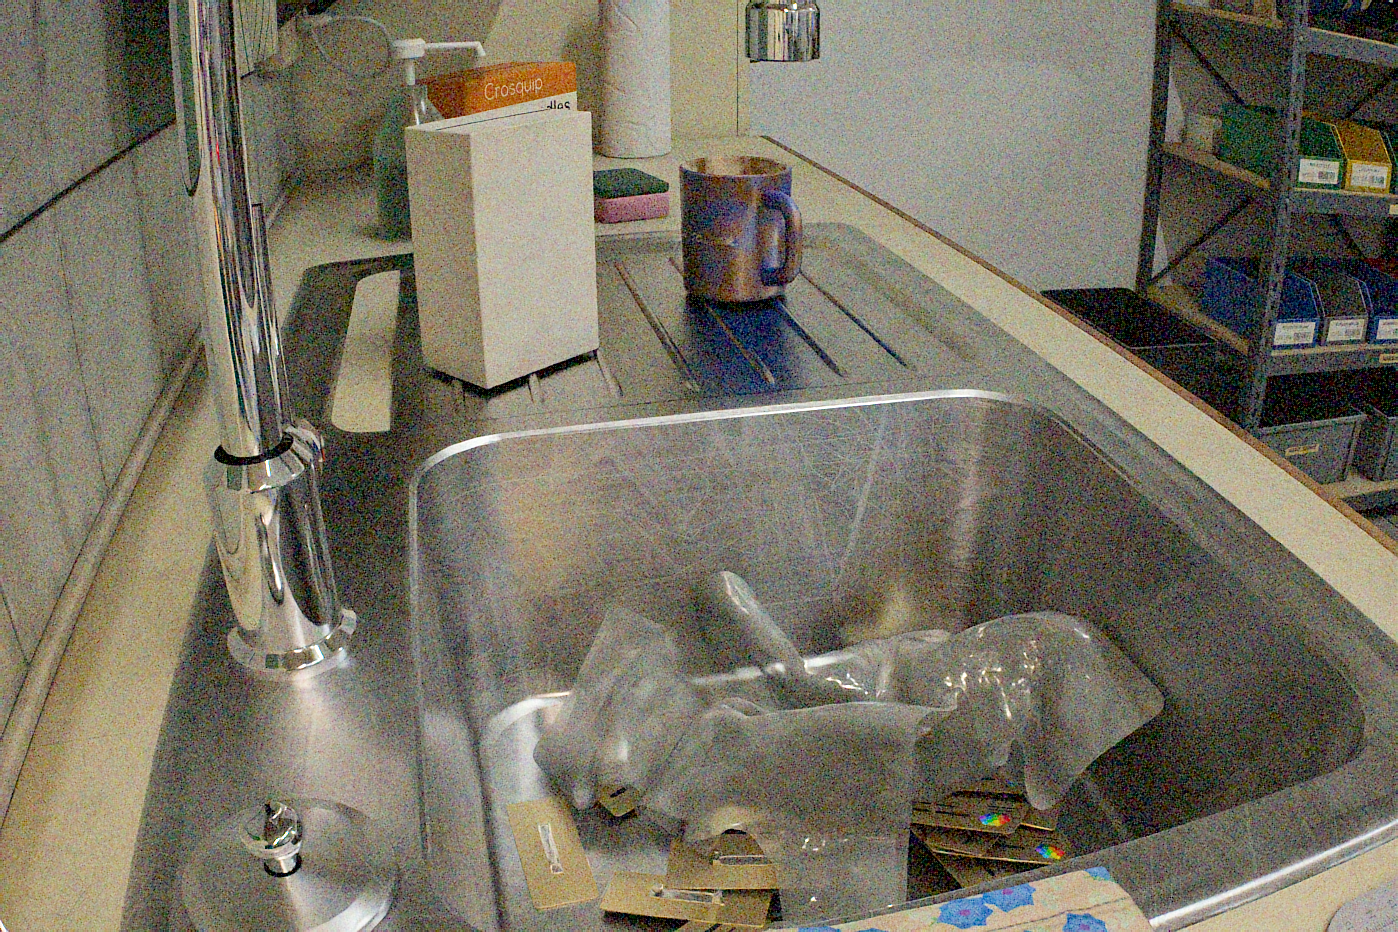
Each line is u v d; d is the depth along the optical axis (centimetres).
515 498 59.3
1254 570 45.0
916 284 81.6
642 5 120.6
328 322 75.3
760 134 206.2
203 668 38.9
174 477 54.2
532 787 57.3
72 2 44.0
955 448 64.3
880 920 28.8
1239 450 56.6
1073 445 58.3
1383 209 192.0
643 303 78.5
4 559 35.8
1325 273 217.6
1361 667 38.1
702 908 48.9
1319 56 224.6
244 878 28.7
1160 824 50.4
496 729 61.4
